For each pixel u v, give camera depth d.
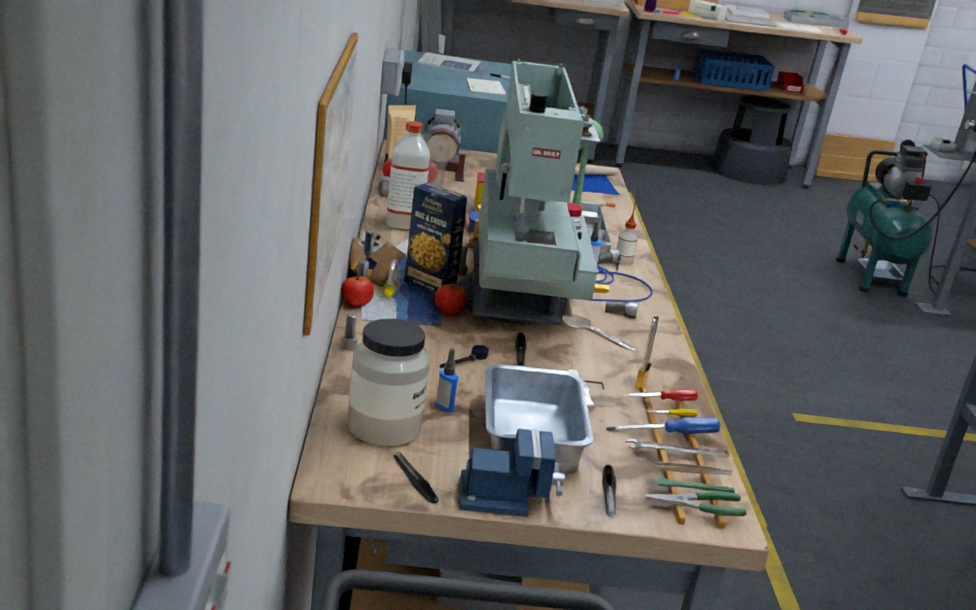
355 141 2.089
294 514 1.567
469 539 1.589
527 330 2.155
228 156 0.805
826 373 4.159
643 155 6.523
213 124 0.740
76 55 0.410
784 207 5.950
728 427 3.683
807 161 6.723
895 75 6.467
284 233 1.174
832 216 5.909
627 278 2.467
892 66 6.445
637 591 2.842
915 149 4.846
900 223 4.786
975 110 4.727
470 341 2.079
